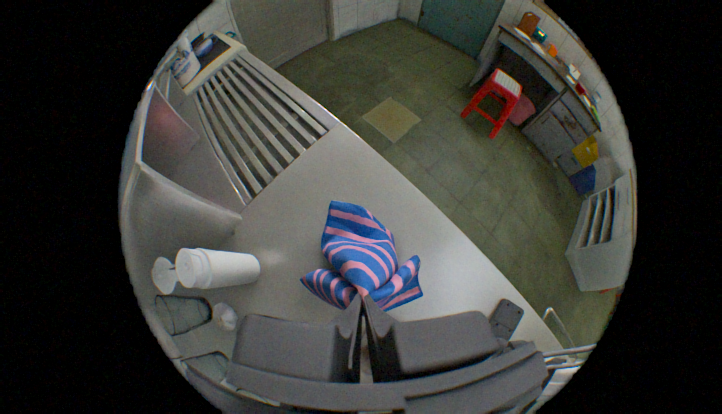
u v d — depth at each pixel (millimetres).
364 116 1386
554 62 796
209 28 567
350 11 1414
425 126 1400
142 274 112
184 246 203
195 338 225
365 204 330
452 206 1252
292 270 295
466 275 310
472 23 1356
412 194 340
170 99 317
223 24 652
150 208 115
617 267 571
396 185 342
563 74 753
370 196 335
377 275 166
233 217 281
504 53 1371
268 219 313
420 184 1276
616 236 594
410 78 1535
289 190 328
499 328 275
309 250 305
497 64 1564
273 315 271
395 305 290
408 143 1350
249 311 268
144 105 88
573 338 975
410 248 317
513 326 276
